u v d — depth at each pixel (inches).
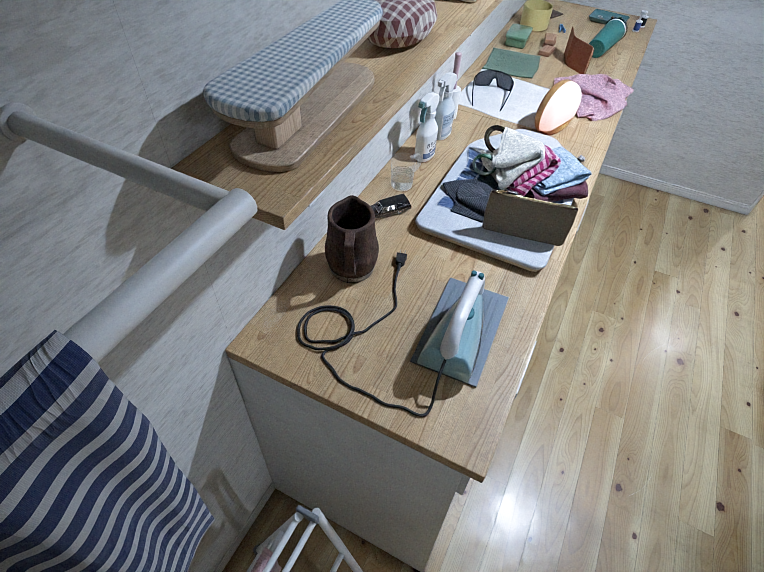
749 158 102.21
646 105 104.10
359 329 44.86
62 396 13.10
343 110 33.82
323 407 41.61
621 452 73.24
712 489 70.30
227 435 49.72
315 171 30.18
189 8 27.07
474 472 36.80
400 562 62.84
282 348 43.26
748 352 85.72
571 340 86.03
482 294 45.20
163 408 38.27
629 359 83.90
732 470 72.19
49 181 23.53
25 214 23.10
